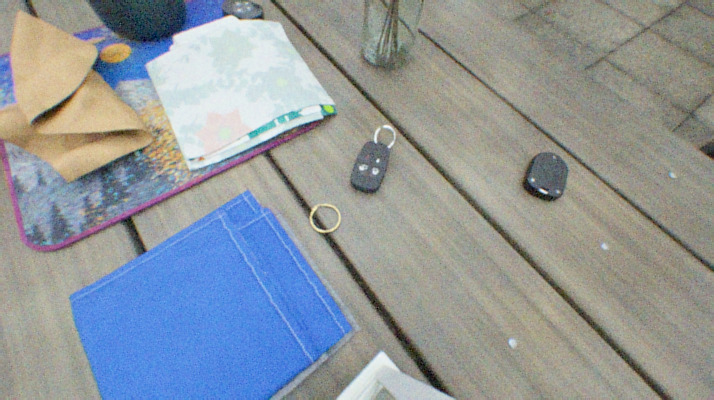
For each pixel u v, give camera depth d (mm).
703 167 336
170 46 367
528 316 251
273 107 307
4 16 379
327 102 334
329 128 329
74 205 268
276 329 228
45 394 208
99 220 263
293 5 425
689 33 1749
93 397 209
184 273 242
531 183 297
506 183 310
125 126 279
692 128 1399
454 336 241
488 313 251
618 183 319
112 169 286
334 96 351
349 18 419
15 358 216
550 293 261
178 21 369
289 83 322
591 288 265
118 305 228
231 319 229
